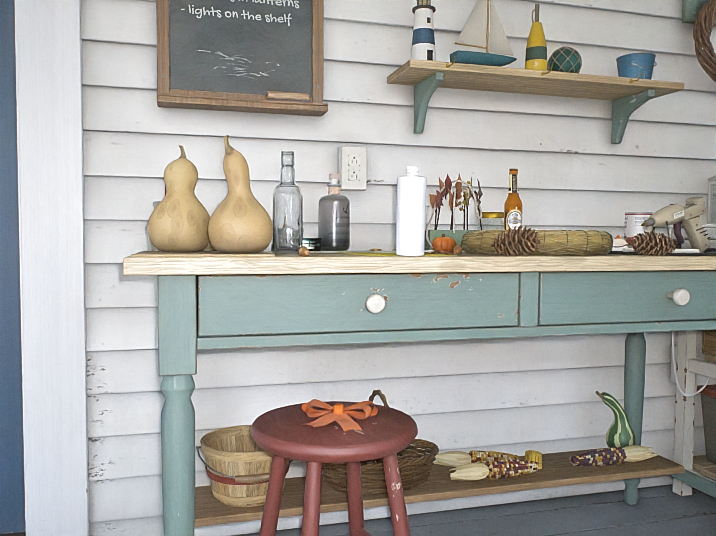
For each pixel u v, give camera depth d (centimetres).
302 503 147.9
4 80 165.4
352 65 176.8
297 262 108.6
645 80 178.8
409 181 114.7
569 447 201.1
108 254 161.3
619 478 168.1
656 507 193.5
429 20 167.6
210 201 167.8
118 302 162.4
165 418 109.4
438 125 183.8
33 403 156.9
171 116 164.1
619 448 174.4
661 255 134.2
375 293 114.1
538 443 198.4
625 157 201.7
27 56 152.7
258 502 145.2
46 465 158.4
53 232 156.2
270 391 175.1
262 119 170.3
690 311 136.6
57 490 159.3
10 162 166.7
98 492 164.3
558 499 199.1
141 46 162.1
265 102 162.2
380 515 184.3
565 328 128.9
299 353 176.6
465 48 185.0
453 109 185.5
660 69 202.8
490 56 174.1
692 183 207.8
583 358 200.1
